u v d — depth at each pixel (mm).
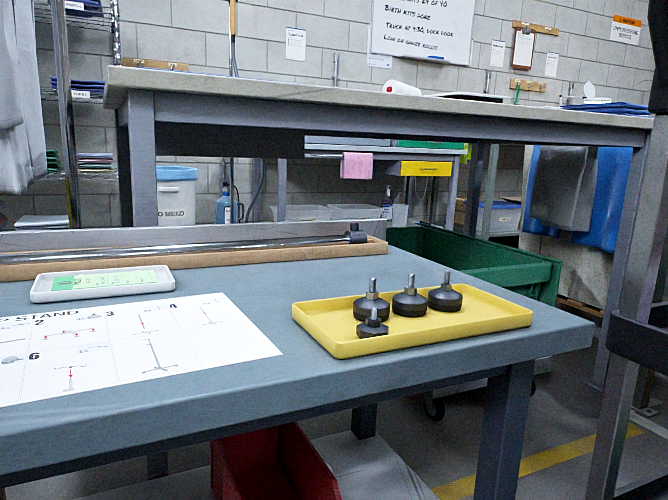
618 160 1709
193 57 2947
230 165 2827
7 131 885
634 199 1431
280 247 795
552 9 4080
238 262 752
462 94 1057
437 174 3178
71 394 360
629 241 1454
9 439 313
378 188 3721
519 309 552
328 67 3334
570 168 1717
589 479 730
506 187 4295
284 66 3200
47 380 378
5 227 2716
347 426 1301
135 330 482
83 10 2259
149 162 822
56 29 1018
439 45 3668
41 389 364
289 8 3132
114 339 459
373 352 447
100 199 2895
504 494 638
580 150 1687
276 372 408
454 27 3690
